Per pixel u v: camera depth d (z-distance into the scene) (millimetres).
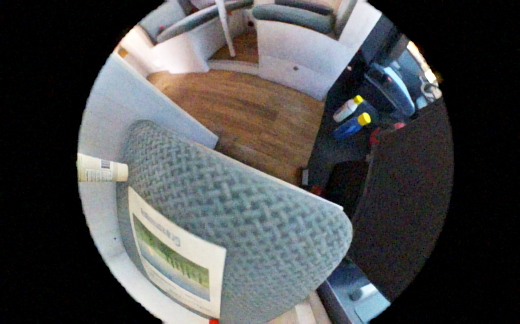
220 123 666
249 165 640
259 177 127
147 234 81
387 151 201
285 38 319
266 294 79
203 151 127
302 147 651
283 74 591
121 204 88
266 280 82
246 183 108
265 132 659
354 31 123
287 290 80
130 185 92
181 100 693
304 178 605
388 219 129
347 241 91
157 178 95
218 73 716
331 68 388
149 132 111
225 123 666
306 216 99
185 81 717
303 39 292
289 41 331
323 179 632
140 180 93
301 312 71
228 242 88
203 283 75
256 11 182
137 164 96
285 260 86
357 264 137
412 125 100
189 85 709
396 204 123
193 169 101
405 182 114
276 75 623
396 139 166
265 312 71
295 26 232
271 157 645
